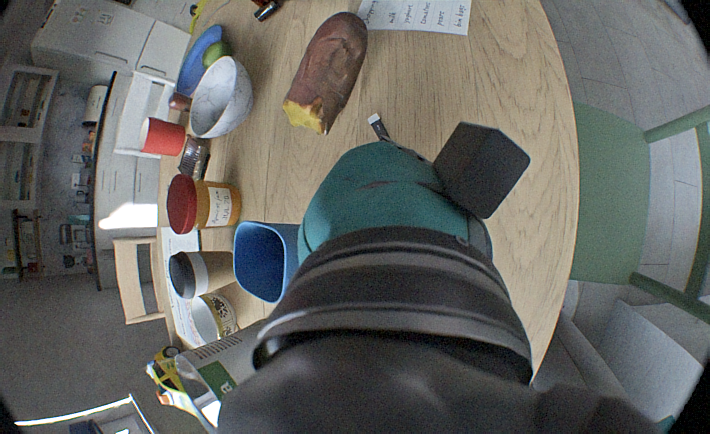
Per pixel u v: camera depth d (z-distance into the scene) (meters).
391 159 0.073
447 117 0.199
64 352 0.442
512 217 0.173
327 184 0.074
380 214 0.055
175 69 1.617
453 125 0.197
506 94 0.171
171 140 0.409
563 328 0.342
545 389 0.245
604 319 0.498
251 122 0.325
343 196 0.066
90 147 1.150
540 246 0.159
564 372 0.229
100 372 0.510
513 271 0.170
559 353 0.282
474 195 0.052
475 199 0.052
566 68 0.585
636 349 0.246
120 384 0.524
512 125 0.170
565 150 0.146
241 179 0.332
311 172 0.271
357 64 0.214
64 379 0.303
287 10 0.304
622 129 0.250
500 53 0.169
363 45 0.206
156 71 1.449
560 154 0.149
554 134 0.151
